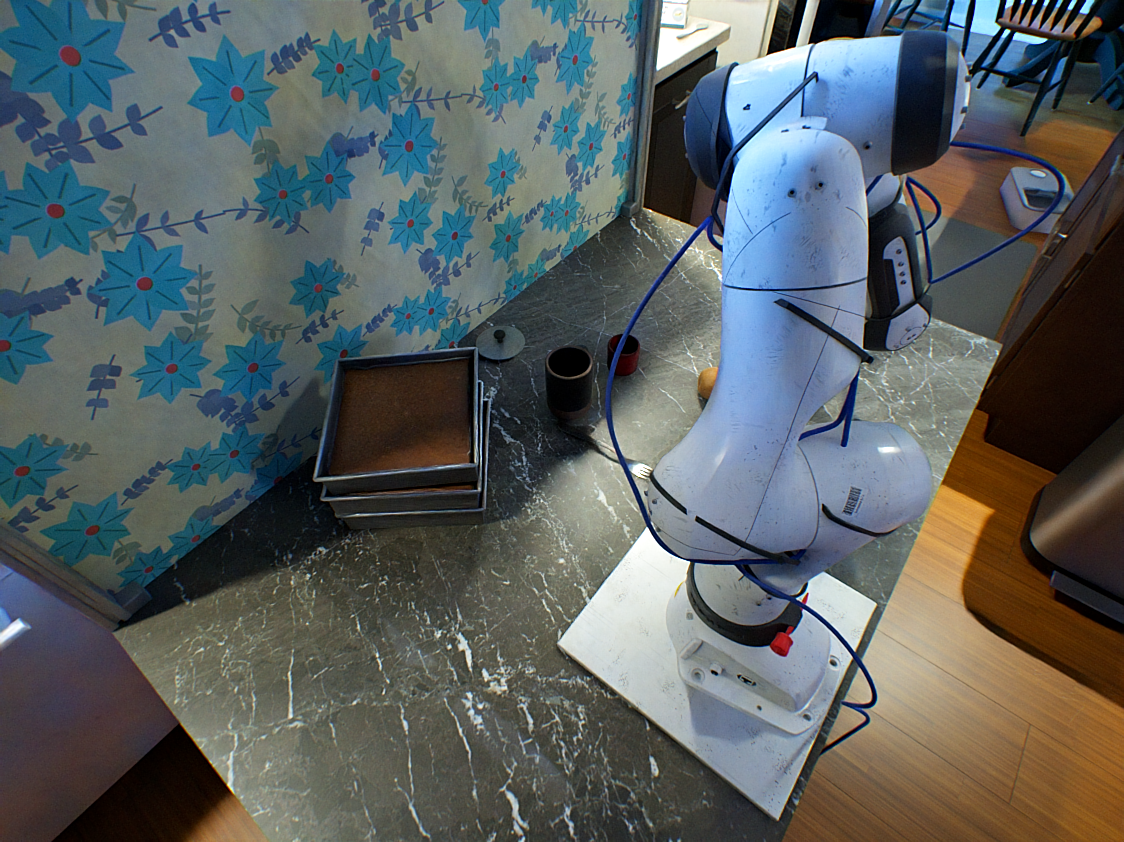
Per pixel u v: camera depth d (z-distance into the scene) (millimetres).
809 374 458
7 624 840
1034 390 1665
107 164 595
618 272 1324
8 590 858
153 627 828
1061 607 1516
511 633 811
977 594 1543
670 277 1308
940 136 446
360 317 956
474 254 1107
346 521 896
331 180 801
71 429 686
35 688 966
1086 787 1266
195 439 821
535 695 759
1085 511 1418
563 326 1212
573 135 1177
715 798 683
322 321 900
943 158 3002
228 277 750
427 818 677
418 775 705
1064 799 1253
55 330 627
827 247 428
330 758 719
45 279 599
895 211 637
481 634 811
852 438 520
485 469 919
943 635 1478
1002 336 1958
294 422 949
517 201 1135
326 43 711
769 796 675
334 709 754
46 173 561
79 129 565
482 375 1128
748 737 714
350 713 751
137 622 833
